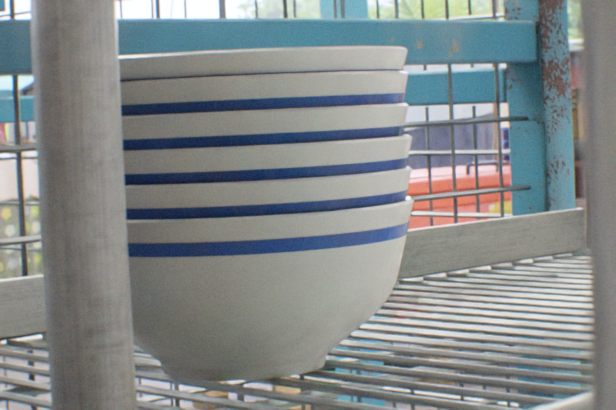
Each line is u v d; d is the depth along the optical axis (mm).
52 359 442
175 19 919
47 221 438
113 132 439
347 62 627
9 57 841
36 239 868
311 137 620
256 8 1446
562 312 826
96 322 436
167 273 623
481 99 1244
